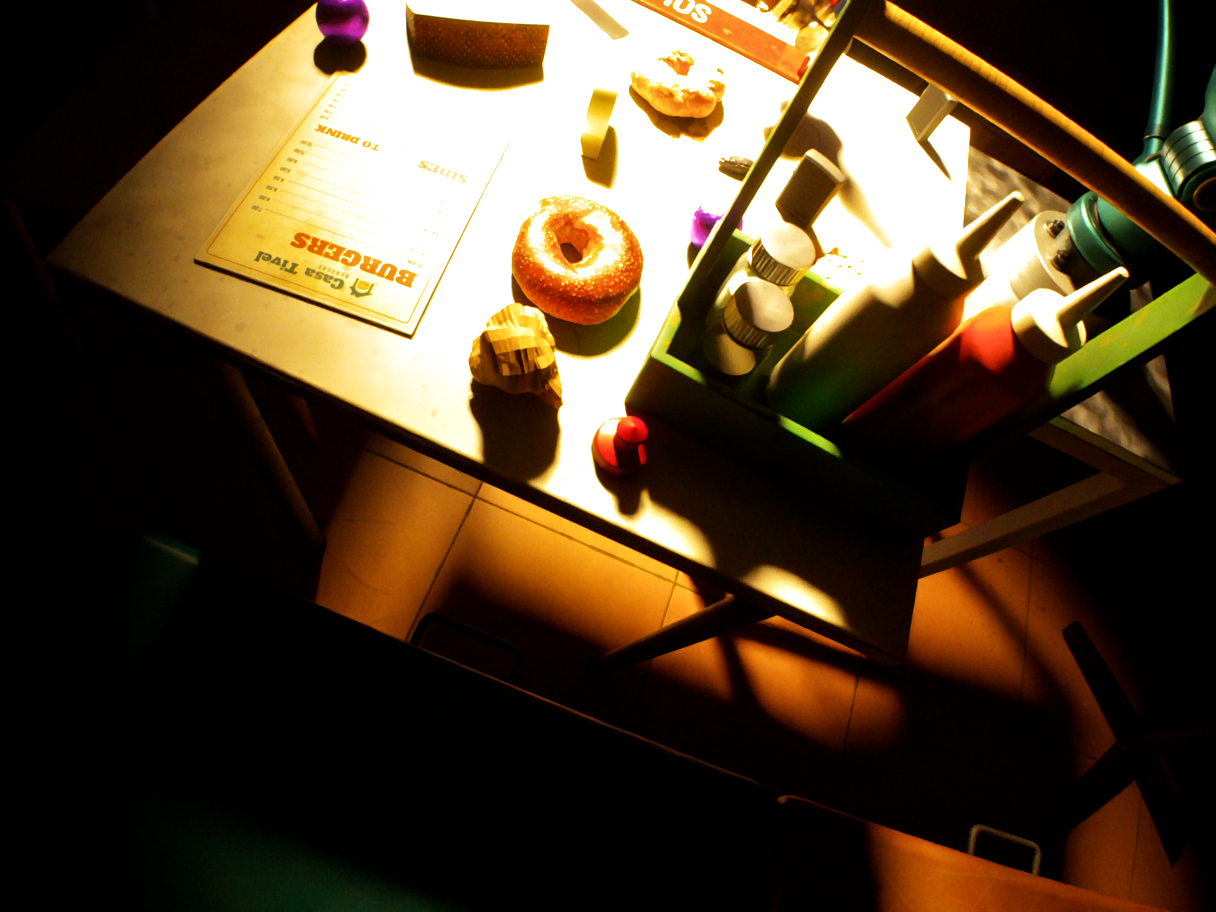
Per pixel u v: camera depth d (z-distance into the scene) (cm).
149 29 81.4
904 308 33.0
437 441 39.2
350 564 106.4
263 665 56.7
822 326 38.6
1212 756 137.8
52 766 48.9
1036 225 66.5
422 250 43.5
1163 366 71.6
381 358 40.2
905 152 62.8
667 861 59.2
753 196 31.9
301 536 98.2
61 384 104.0
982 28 242.1
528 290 43.0
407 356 40.7
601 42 57.1
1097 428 63.7
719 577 41.0
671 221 50.7
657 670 112.8
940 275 31.2
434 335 41.7
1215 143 48.4
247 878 50.2
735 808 62.5
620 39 58.0
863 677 122.2
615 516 40.3
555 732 61.0
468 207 45.9
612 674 110.6
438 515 113.1
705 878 59.4
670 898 58.0
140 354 109.6
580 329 44.7
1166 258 213.8
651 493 41.5
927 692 124.4
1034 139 24.6
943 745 121.1
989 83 23.8
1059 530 149.2
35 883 45.0
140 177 40.5
